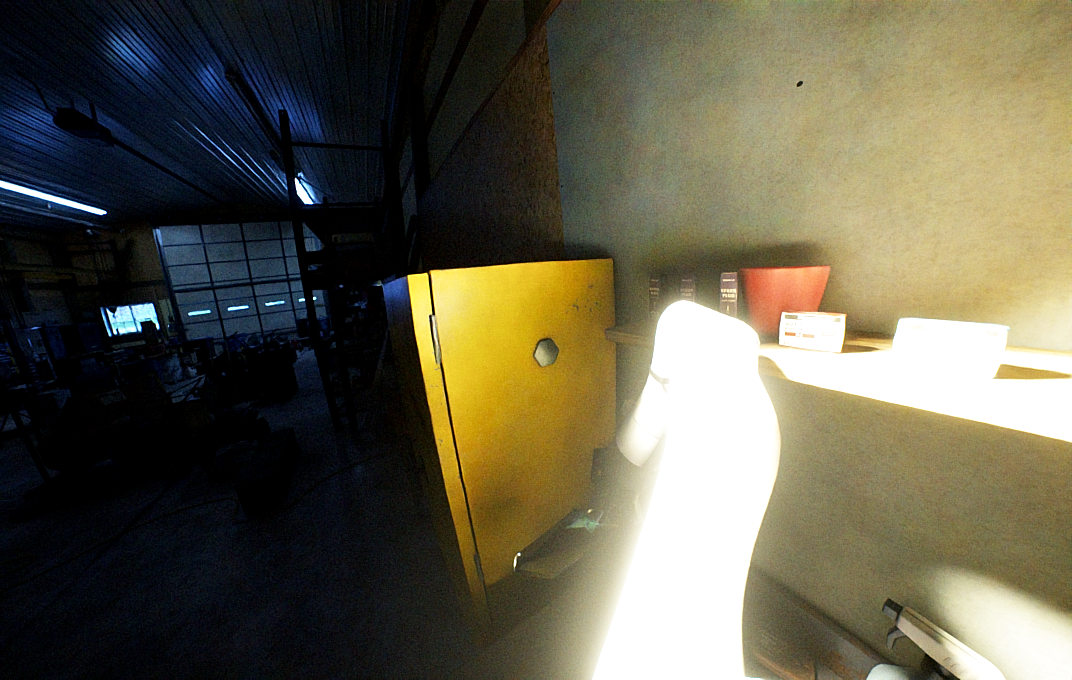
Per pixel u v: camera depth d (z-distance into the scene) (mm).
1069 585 214
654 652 84
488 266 546
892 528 325
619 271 721
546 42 783
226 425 2378
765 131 392
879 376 206
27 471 2326
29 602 1169
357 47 2509
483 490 597
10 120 2903
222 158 4873
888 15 261
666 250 593
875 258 315
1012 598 243
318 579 1377
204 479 2218
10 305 4725
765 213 417
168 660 983
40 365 4782
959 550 274
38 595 1205
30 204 4452
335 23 2231
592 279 684
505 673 437
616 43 583
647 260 641
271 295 8409
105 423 2297
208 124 3737
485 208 1373
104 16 1996
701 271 532
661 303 470
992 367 175
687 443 150
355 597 1288
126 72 2643
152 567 1396
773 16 348
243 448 2730
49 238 5491
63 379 3698
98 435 2217
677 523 122
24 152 3398
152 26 2123
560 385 671
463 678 432
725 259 487
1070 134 190
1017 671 241
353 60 2676
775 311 333
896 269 299
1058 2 182
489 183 1291
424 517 1833
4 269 4245
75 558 1427
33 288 5171
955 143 243
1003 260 231
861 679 348
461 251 1788
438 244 2281
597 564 857
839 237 343
